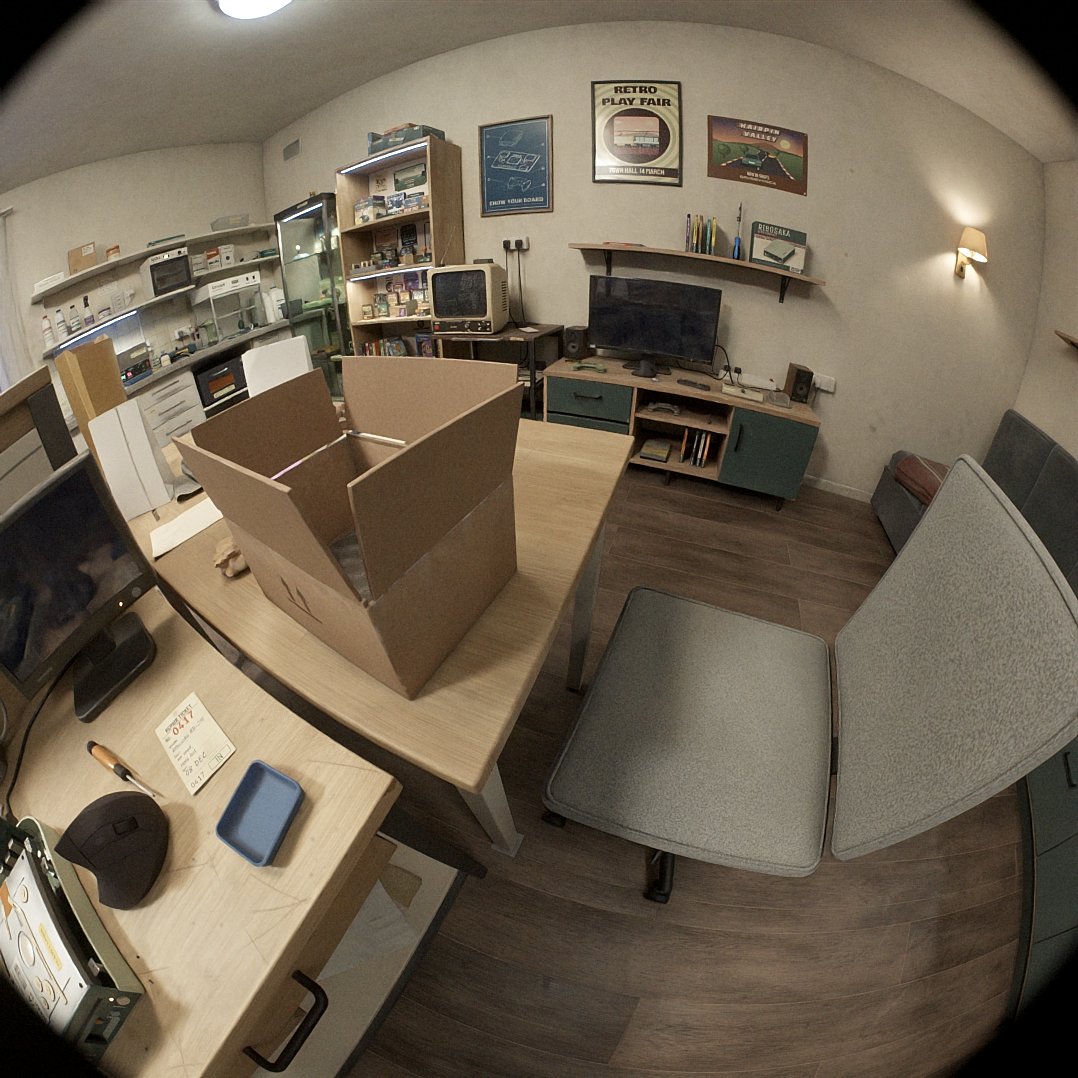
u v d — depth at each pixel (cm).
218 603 35.0
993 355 98.0
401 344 226.4
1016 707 14.1
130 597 26.3
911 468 131.9
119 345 144.7
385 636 23.3
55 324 92.5
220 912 11.8
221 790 19.0
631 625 68.4
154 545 42.7
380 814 21.1
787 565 144.8
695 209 139.9
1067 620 10.8
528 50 103.0
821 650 60.6
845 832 30.5
